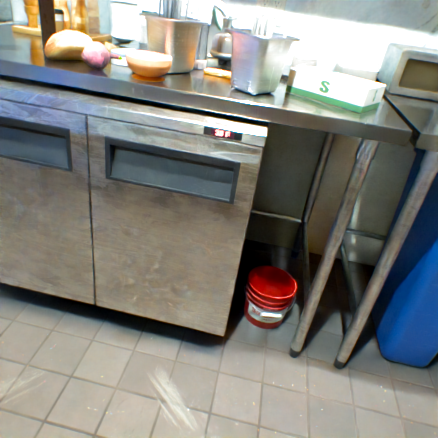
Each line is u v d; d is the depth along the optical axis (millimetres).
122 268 1271
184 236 1155
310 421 1230
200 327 1337
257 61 977
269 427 1197
